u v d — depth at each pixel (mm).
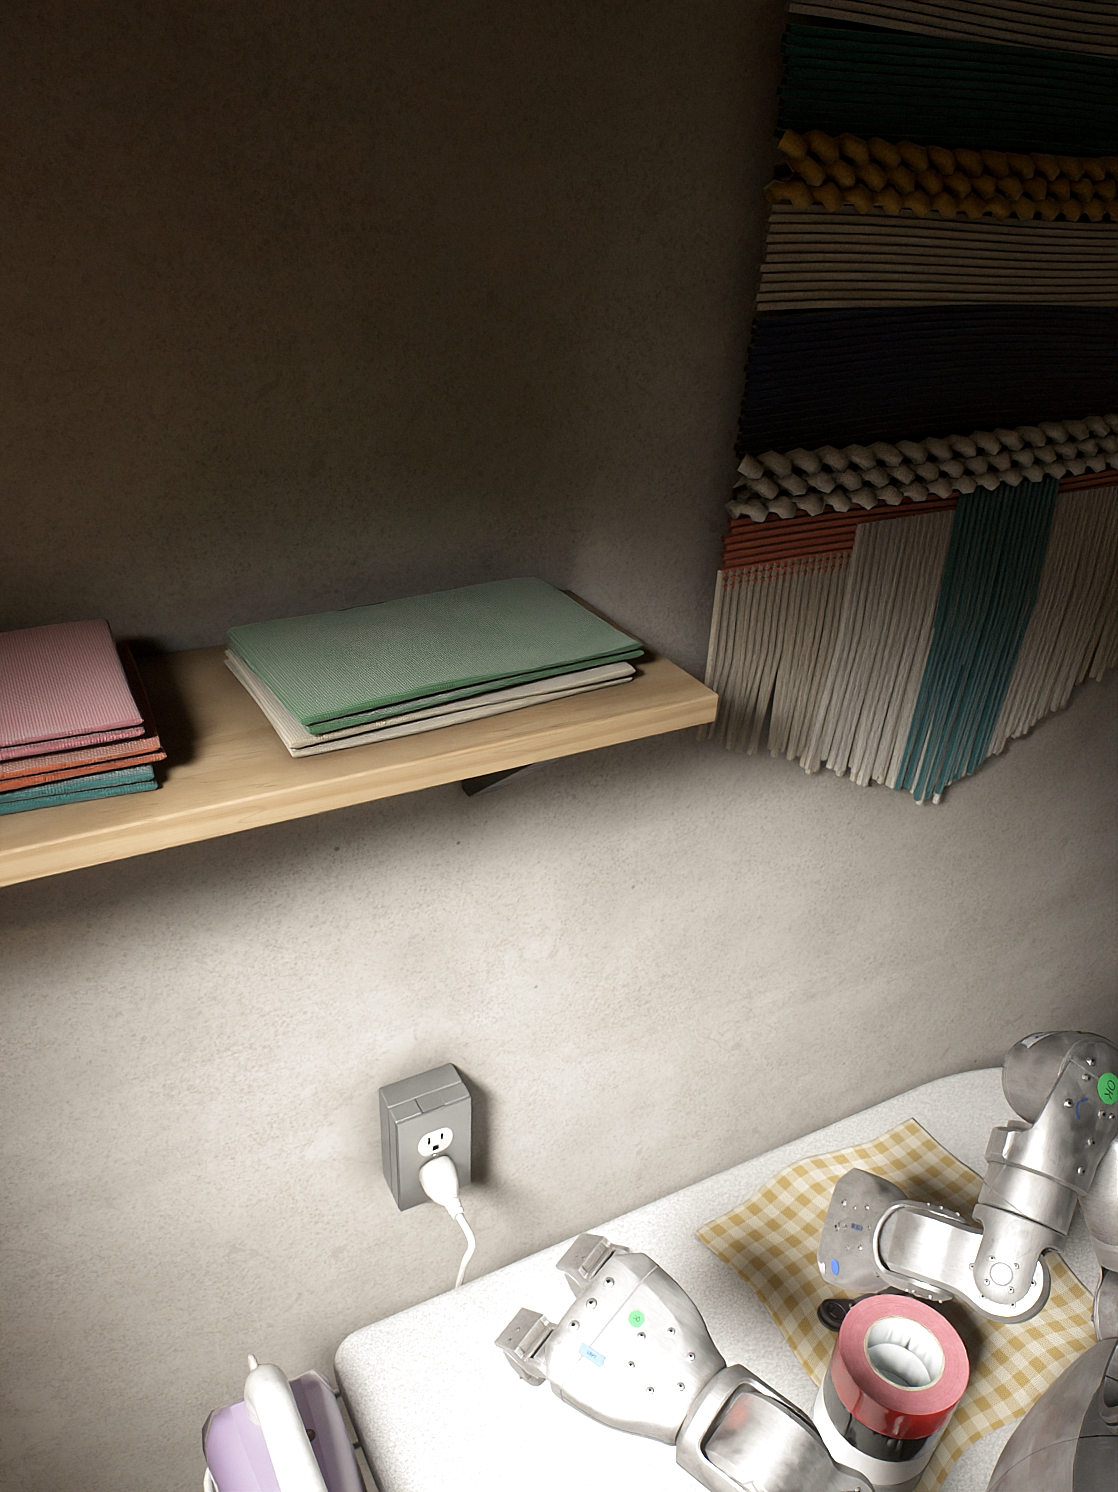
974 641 1043
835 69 715
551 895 991
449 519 767
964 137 786
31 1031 808
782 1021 1259
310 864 852
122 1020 841
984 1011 1469
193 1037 880
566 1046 1102
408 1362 946
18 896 753
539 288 719
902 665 1018
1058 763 1268
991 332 885
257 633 680
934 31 733
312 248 645
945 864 1260
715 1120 1292
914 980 1349
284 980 895
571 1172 1208
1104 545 1073
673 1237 1061
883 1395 782
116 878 781
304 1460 754
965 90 767
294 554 727
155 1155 920
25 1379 975
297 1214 1035
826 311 830
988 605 1028
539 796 928
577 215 708
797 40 693
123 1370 1028
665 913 1076
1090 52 800
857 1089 1411
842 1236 810
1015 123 799
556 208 699
